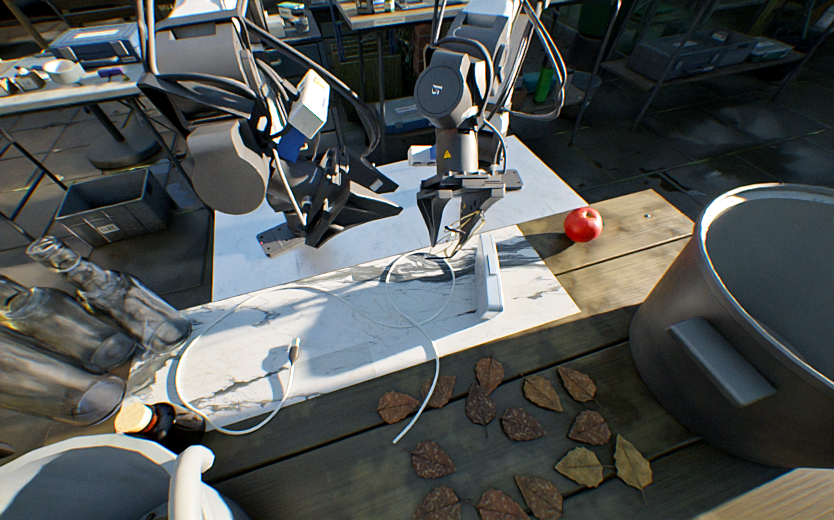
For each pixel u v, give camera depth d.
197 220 1.831
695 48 2.038
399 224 0.698
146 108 2.720
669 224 0.611
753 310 0.475
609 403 0.416
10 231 1.818
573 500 0.354
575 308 0.503
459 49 0.388
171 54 0.270
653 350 0.399
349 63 2.187
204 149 0.254
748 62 2.239
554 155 2.125
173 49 0.271
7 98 1.186
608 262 0.558
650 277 0.536
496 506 0.351
